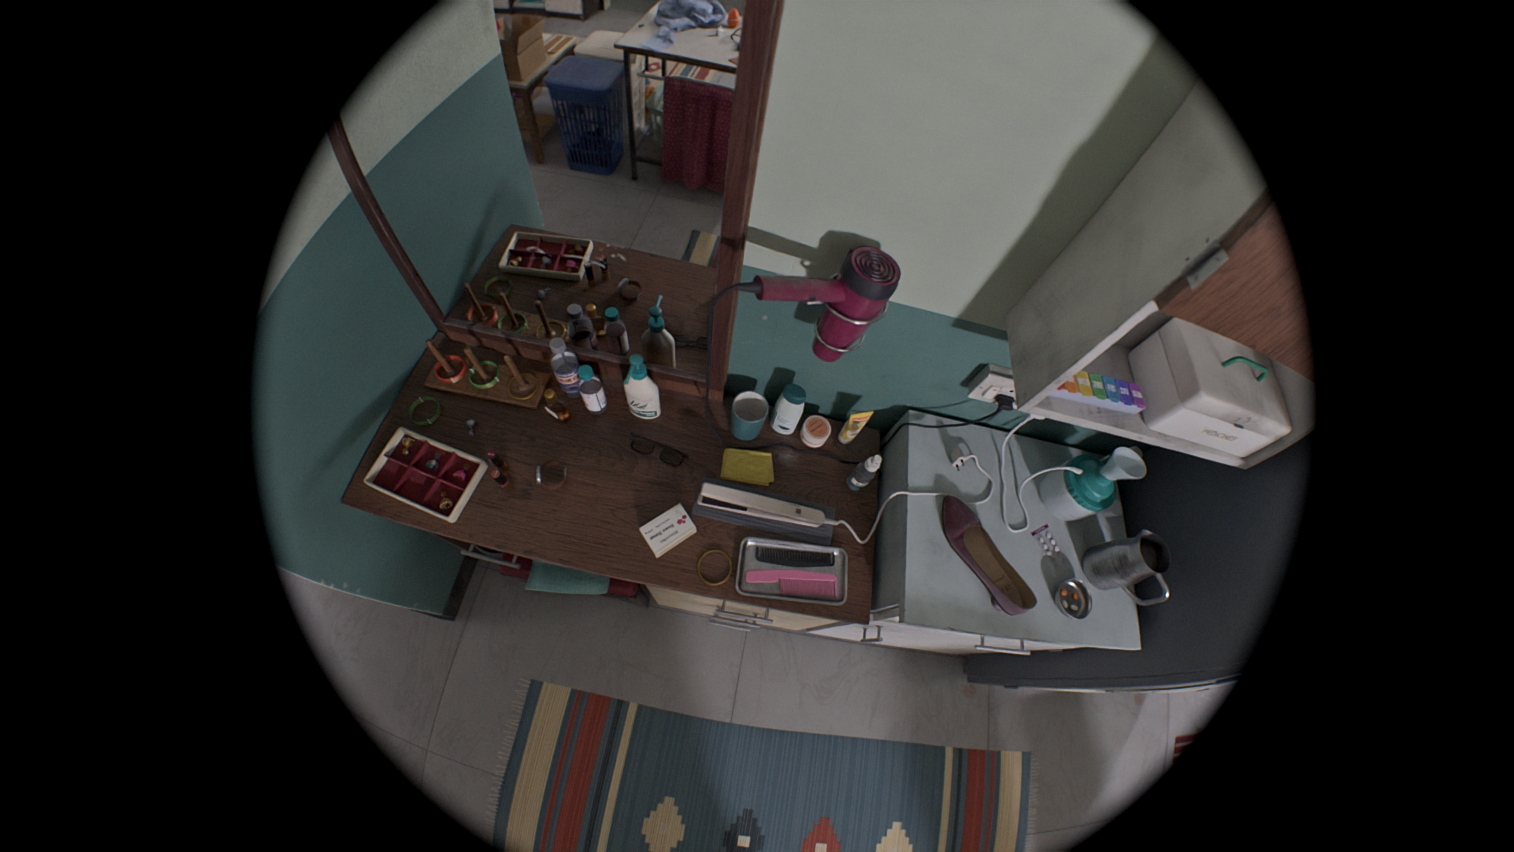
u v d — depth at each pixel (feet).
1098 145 1.598
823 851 4.020
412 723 3.873
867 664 5.017
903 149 1.776
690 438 3.354
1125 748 4.910
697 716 4.482
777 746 4.458
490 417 3.150
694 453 3.303
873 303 2.060
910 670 5.057
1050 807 4.482
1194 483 2.801
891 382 3.174
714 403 3.528
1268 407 1.970
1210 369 1.990
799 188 2.006
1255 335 1.406
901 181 1.899
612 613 4.814
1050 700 5.112
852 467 3.475
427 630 4.344
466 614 4.508
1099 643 2.734
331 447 2.543
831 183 1.961
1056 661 3.639
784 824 4.103
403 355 3.087
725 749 4.365
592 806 3.889
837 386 3.318
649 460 3.218
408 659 4.164
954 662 5.176
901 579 2.791
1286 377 2.064
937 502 3.025
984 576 2.691
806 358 3.083
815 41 1.480
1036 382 2.054
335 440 2.570
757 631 4.994
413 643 4.250
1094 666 3.227
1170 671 2.569
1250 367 2.088
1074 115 1.526
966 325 2.582
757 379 3.400
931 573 2.784
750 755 4.375
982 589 2.789
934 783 4.490
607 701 4.390
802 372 3.232
